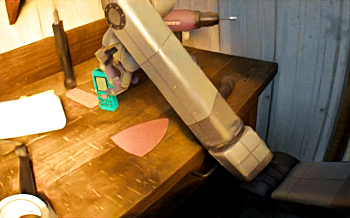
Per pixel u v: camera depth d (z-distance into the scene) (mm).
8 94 835
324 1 772
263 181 386
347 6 709
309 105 875
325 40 796
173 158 531
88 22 1107
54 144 590
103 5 1137
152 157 540
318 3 791
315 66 838
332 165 288
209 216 937
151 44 448
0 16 846
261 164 408
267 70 854
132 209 406
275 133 987
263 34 949
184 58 465
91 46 1098
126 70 602
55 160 532
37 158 534
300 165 355
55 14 810
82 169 507
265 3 921
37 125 594
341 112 754
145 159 535
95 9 1151
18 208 355
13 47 889
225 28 1036
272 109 965
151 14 478
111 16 475
